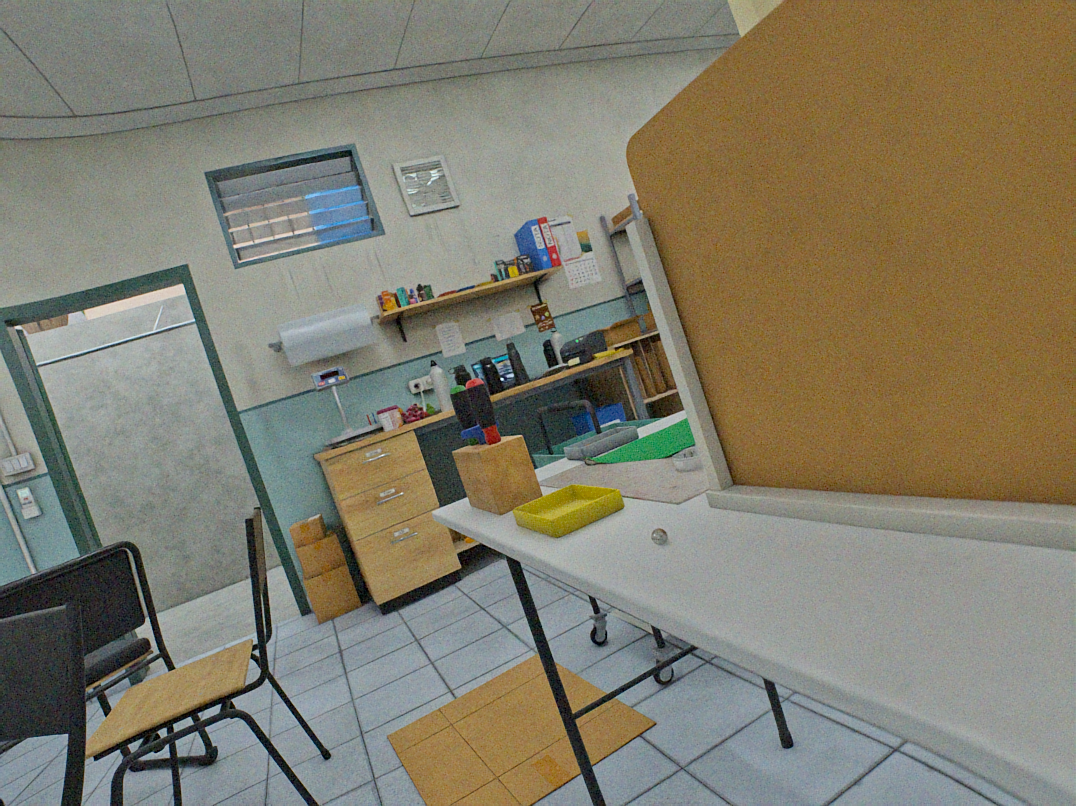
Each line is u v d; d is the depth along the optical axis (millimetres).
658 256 569
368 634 2852
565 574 558
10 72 2886
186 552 5152
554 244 4001
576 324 4322
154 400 5148
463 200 4084
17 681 1016
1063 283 293
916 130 331
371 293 3819
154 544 5064
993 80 292
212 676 1502
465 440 3968
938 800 1009
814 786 1121
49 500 3114
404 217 3931
